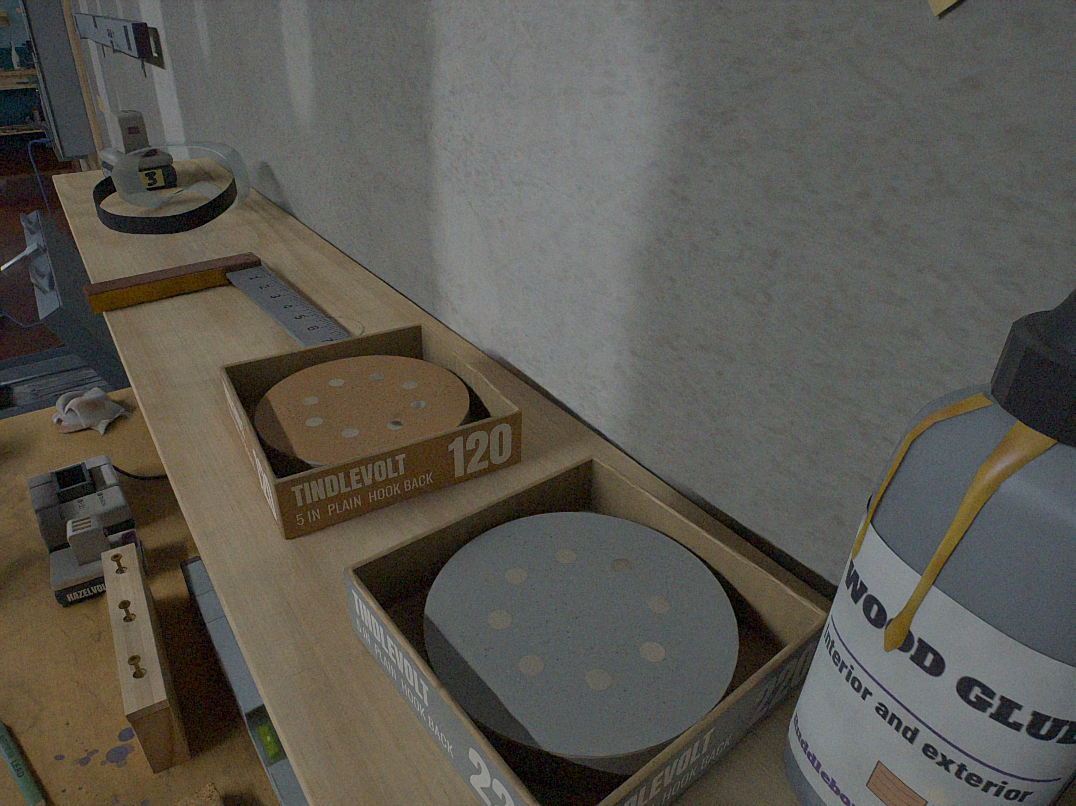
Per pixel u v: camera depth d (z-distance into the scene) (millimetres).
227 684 794
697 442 372
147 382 478
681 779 231
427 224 559
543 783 237
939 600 166
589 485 362
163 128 1438
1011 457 150
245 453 409
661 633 270
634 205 361
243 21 806
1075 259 208
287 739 253
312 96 688
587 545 313
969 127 222
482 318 527
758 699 248
